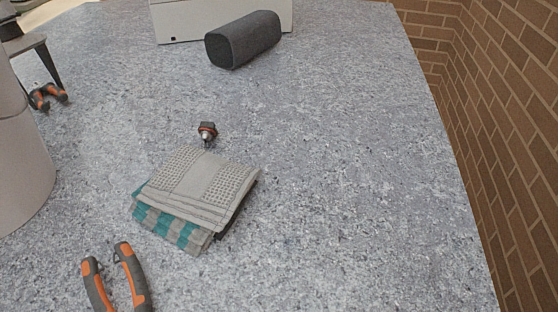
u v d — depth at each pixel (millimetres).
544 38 803
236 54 705
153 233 418
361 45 836
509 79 978
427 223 415
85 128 598
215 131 540
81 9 1239
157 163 518
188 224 402
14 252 391
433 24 1553
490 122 1095
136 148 548
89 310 336
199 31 864
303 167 503
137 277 344
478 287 342
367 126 575
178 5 808
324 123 584
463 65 1394
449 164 497
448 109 1562
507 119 975
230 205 402
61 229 421
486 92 1145
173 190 421
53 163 505
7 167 378
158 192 419
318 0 1145
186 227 400
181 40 873
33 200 431
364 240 402
